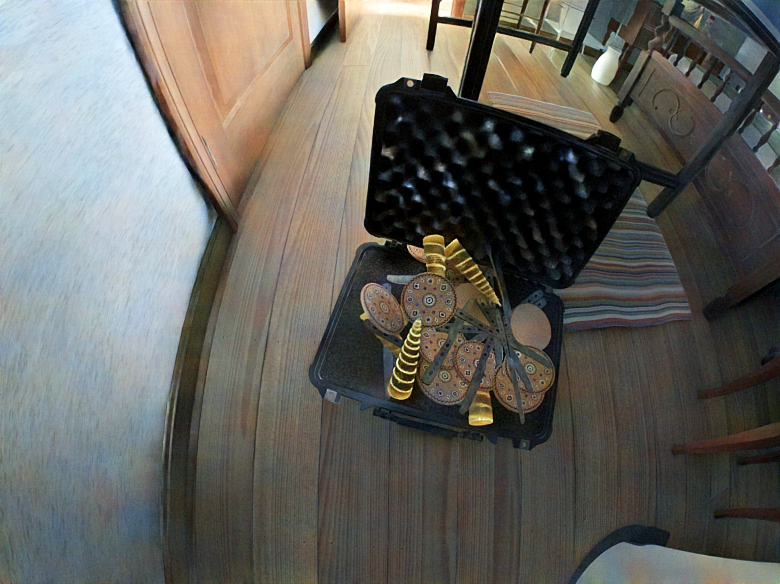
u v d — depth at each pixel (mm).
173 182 511
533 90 1314
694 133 766
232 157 752
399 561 489
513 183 518
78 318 293
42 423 199
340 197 878
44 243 223
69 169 245
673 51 1478
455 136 467
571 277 603
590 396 668
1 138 117
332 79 1204
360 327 586
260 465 557
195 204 608
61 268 258
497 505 552
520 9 1611
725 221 692
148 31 286
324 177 911
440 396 479
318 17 1253
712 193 737
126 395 389
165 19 324
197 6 397
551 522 532
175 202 530
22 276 189
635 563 365
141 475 384
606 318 757
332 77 1214
